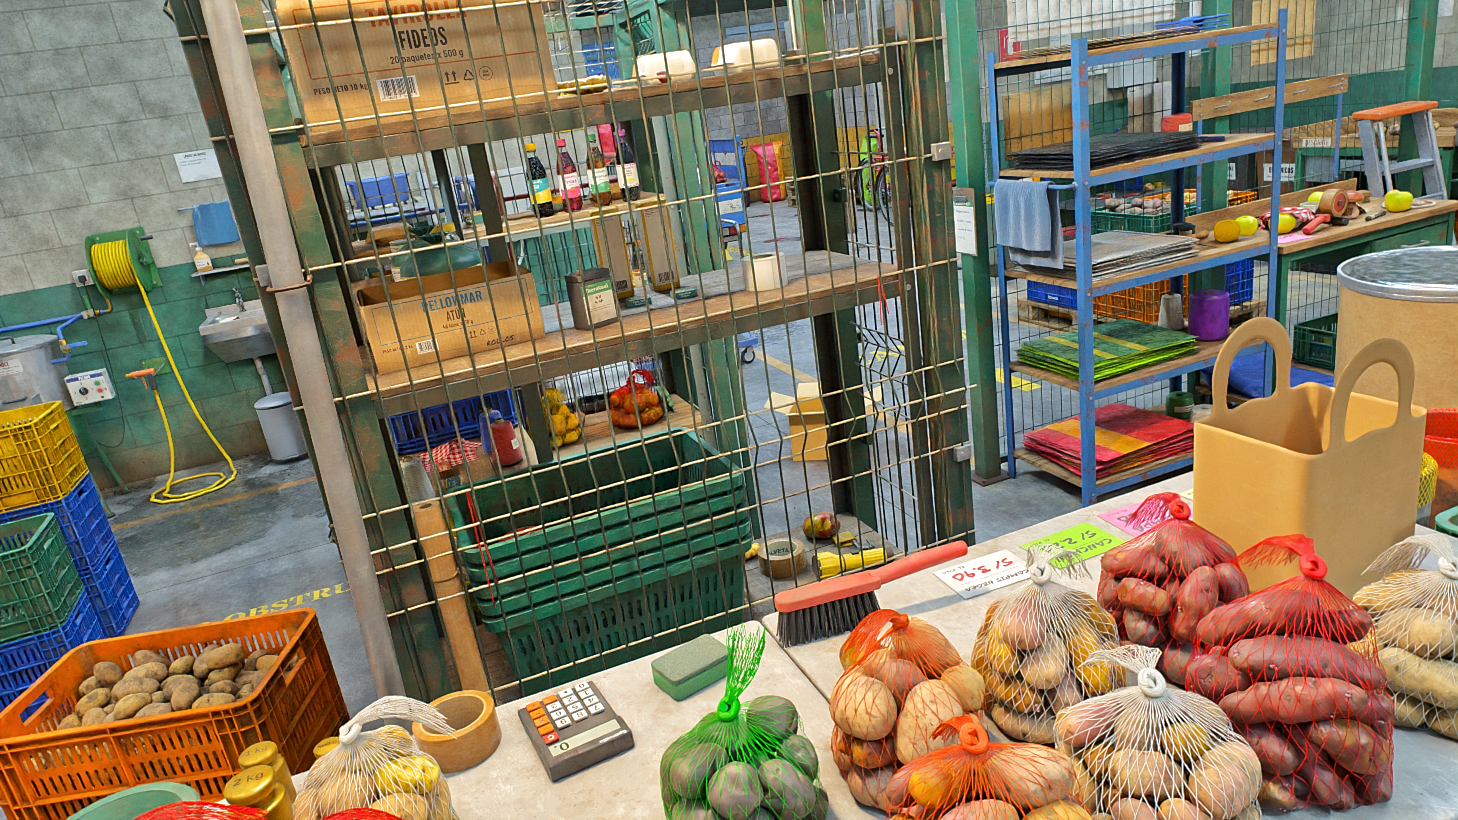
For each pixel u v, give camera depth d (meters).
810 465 4.355
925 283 1.818
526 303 1.673
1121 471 3.550
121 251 5.042
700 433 3.381
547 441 2.089
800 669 1.247
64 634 3.169
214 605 3.846
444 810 0.975
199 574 4.167
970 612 1.301
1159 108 3.825
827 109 2.105
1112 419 3.834
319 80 1.428
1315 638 0.894
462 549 1.580
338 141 1.410
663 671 1.215
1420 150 4.303
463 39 1.489
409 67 1.469
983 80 7.037
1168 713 0.861
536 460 2.276
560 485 2.067
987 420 3.843
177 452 5.657
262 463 5.591
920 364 1.884
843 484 2.387
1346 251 3.833
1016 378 5.102
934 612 1.314
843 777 1.003
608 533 1.760
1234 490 1.157
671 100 1.515
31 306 5.206
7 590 3.056
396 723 1.532
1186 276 5.142
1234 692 0.920
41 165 5.065
